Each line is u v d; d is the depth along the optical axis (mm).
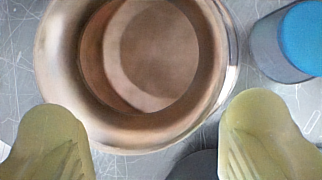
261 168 74
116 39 228
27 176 78
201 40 146
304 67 107
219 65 136
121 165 272
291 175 73
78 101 166
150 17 219
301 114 226
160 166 265
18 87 268
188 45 220
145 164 267
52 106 89
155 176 269
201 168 206
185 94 161
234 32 166
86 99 170
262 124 84
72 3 144
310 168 76
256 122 85
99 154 273
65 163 84
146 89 238
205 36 140
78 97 167
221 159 100
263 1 203
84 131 96
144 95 239
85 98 169
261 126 85
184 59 225
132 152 158
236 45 169
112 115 171
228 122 91
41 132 86
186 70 227
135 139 160
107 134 163
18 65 260
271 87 225
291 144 84
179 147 256
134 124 166
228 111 91
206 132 247
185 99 158
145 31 223
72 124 91
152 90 238
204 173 196
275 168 74
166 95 237
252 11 208
